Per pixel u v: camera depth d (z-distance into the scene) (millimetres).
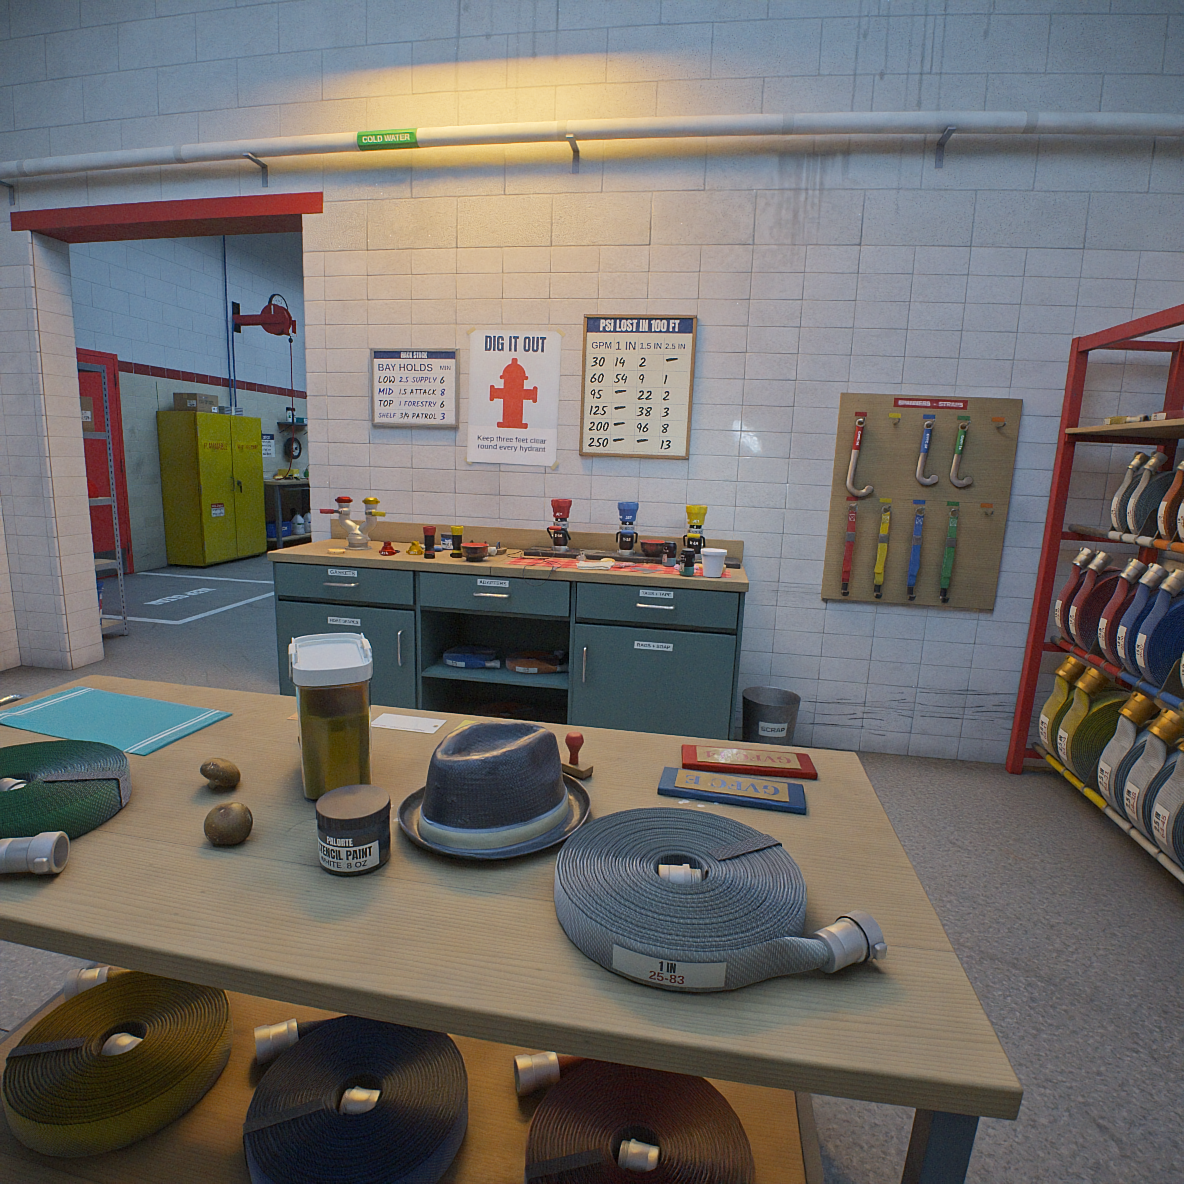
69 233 3467
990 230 2706
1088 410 2765
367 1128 1050
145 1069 1125
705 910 701
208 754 1111
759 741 2947
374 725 1258
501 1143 1104
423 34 2922
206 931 701
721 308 2934
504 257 3043
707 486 3082
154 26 3106
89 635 3981
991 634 2993
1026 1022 1604
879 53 2653
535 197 2975
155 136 3204
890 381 2875
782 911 704
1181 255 2603
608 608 2709
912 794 2772
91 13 3144
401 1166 995
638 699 2757
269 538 8470
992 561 2919
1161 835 2009
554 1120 1081
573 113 2885
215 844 859
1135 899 2091
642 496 3138
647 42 2785
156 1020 1234
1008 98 2606
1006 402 2795
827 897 801
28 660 3903
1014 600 2952
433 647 3034
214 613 5342
